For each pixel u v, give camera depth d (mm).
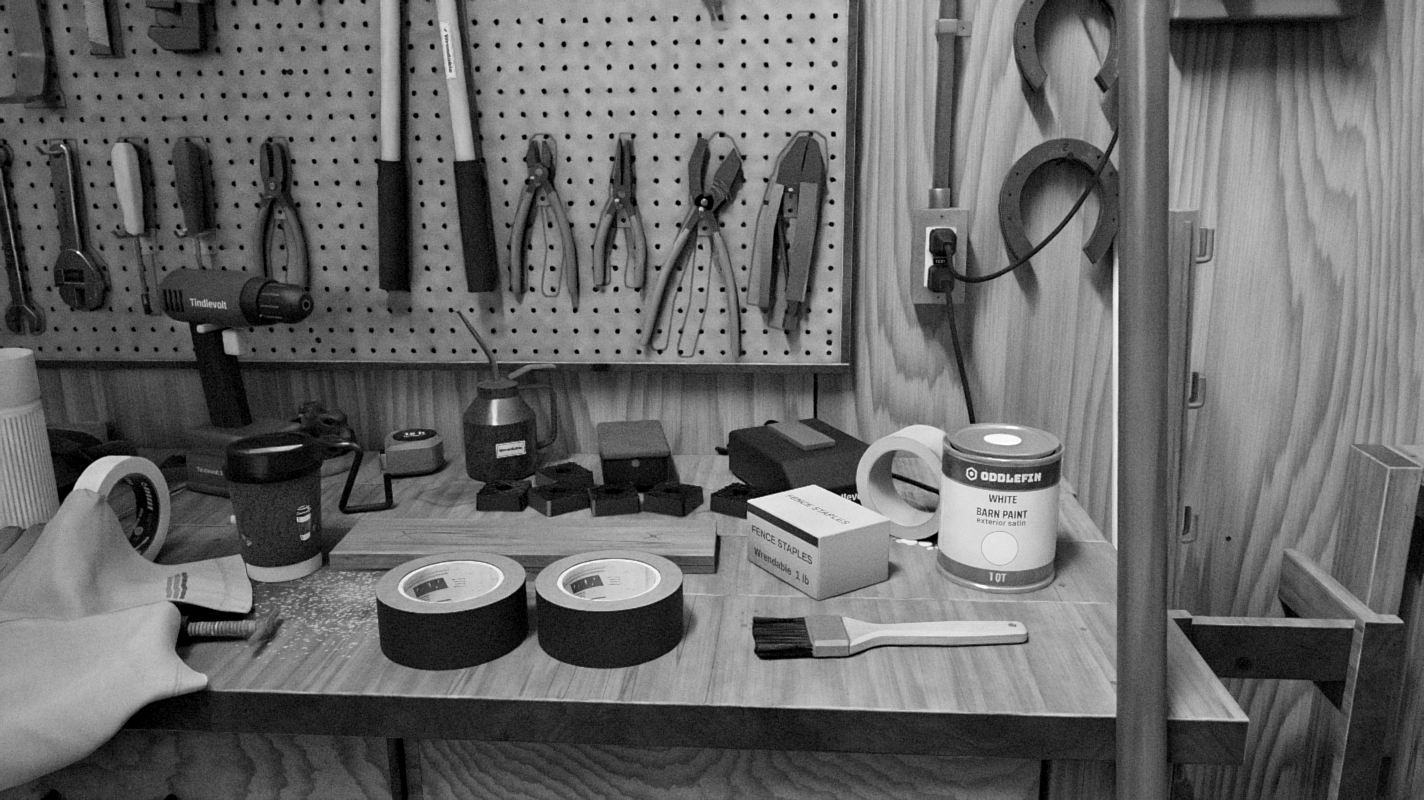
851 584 958
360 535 1051
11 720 769
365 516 1154
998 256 1274
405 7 1228
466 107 1222
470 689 804
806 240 1240
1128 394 736
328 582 993
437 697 797
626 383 1348
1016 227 1224
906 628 861
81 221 1322
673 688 802
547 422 1369
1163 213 733
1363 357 1272
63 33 1265
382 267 1278
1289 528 1332
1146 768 726
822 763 820
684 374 1340
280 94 1264
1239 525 1336
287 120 1271
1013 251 1230
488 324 1316
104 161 1300
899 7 1213
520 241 1274
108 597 925
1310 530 1331
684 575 999
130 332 1354
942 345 1306
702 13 1206
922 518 1088
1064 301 1282
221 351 1201
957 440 965
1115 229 1218
